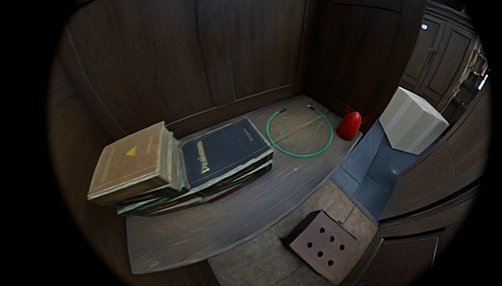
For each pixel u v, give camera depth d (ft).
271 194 0.733
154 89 0.710
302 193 0.735
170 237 0.371
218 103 1.175
